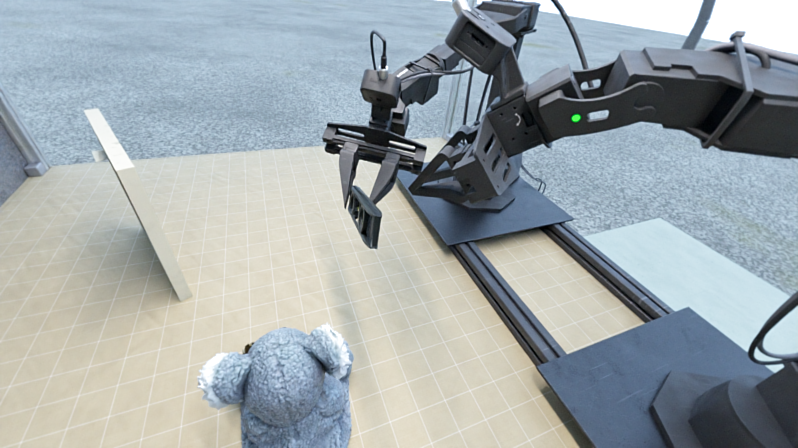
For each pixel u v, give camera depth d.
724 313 1.927
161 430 0.431
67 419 0.431
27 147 0.848
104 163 0.944
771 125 0.197
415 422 0.466
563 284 0.716
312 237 0.766
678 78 0.212
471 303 0.650
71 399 0.451
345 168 0.442
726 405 0.403
